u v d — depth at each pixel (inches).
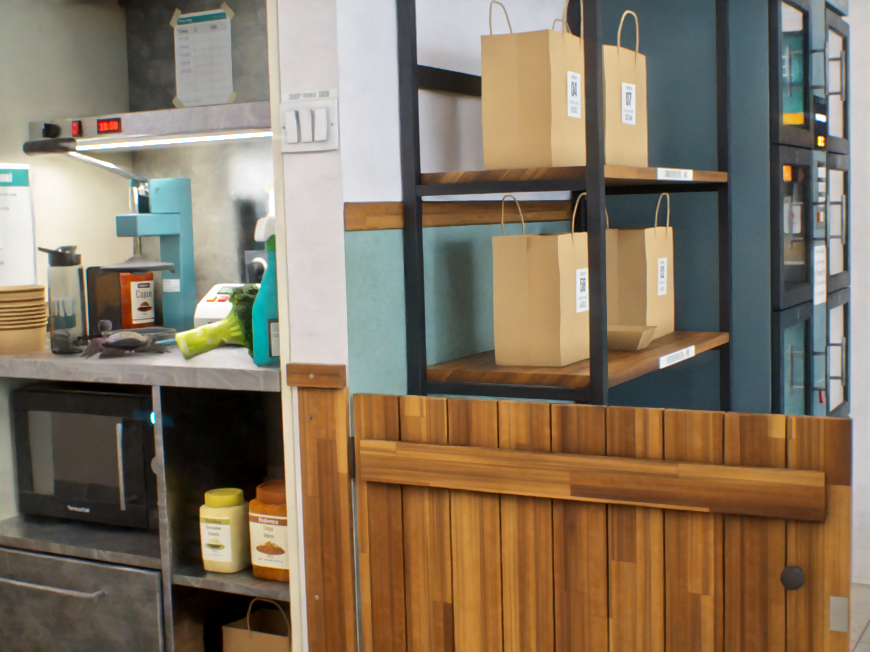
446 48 93.87
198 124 99.10
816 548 68.30
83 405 101.87
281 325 84.94
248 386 86.42
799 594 69.00
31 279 108.83
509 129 85.99
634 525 73.43
